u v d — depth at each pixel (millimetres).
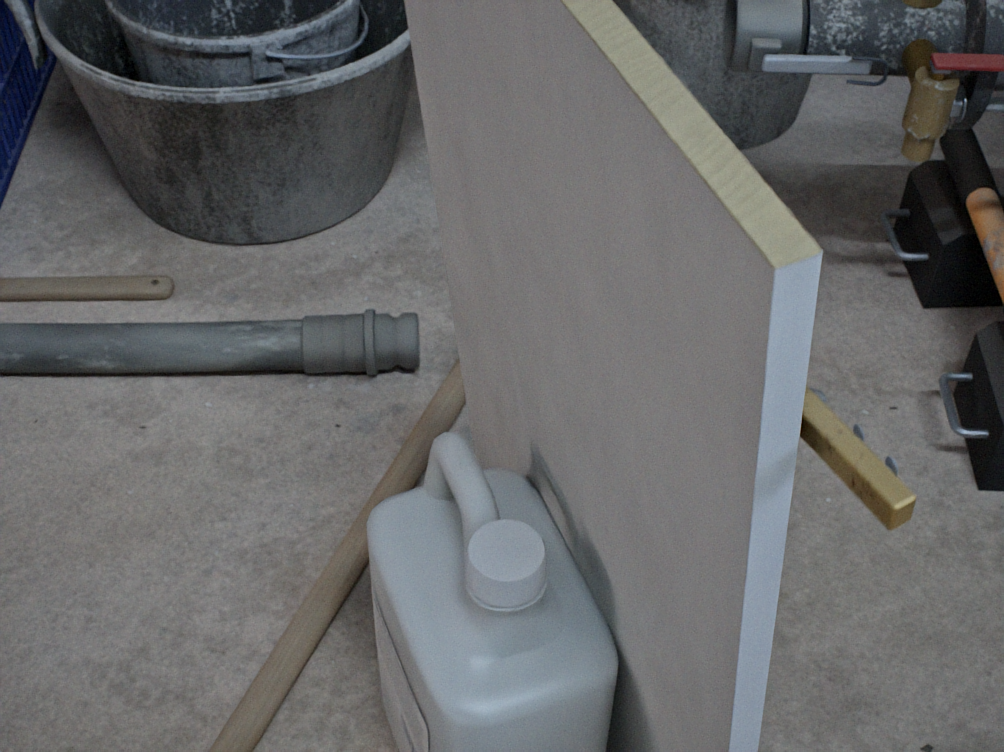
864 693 1071
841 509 1201
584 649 837
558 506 883
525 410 882
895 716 1057
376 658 1086
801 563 1159
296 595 1126
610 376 658
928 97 1012
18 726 1035
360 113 1336
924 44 1046
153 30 1282
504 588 792
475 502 836
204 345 1267
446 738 829
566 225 644
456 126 798
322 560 1152
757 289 449
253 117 1273
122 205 1476
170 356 1268
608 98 527
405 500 917
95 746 1025
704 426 548
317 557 1154
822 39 1052
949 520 1195
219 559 1150
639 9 1458
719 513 567
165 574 1138
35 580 1130
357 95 1310
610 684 837
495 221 784
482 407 1034
